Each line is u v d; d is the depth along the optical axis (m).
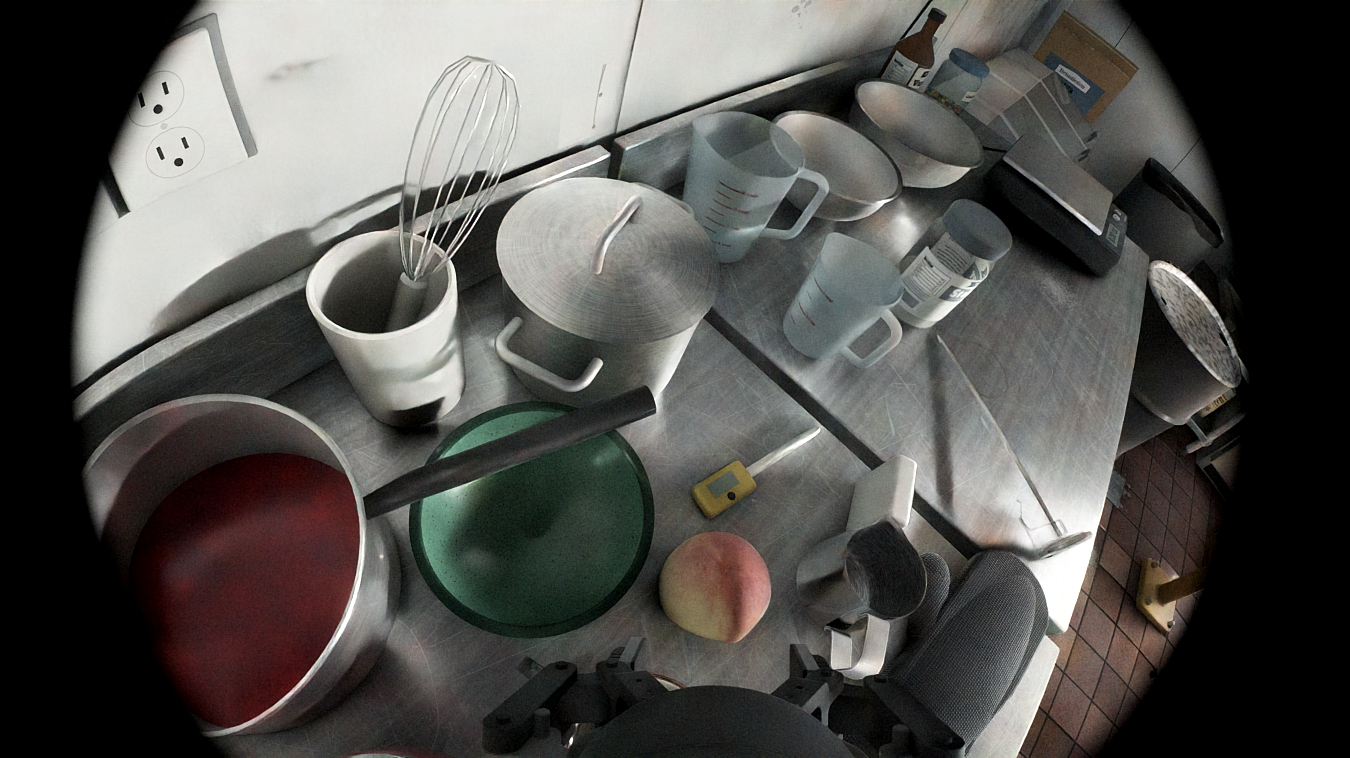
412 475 0.296
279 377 0.411
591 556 0.397
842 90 0.901
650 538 0.383
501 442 0.313
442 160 0.428
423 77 0.358
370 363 0.342
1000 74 1.600
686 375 0.534
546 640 0.373
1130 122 2.031
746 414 0.525
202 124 0.253
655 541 0.433
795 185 0.668
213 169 0.277
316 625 0.314
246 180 0.311
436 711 0.330
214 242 0.321
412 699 0.330
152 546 0.306
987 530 0.518
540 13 0.390
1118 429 0.662
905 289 0.632
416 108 0.373
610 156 0.546
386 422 0.427
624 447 0.418
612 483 0.422
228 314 0.344
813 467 0.510
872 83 0.848
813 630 0.422
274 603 0.314
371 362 0.341
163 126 0.234
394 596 0.345
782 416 0.535
